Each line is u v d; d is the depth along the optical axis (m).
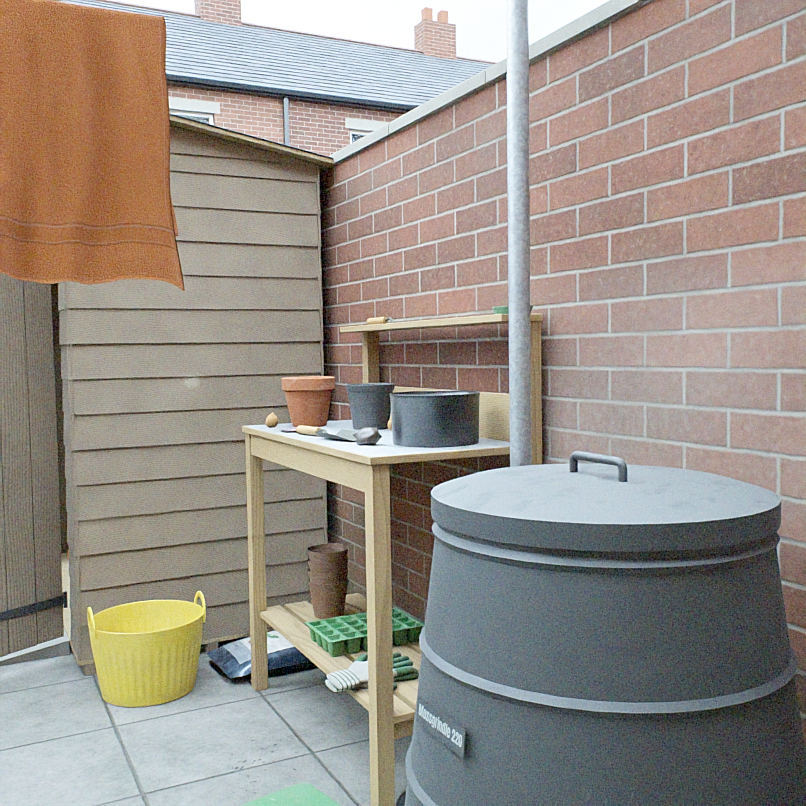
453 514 1.272
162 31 1.548
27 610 3.107
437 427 2.104
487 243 2.387
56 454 3.188
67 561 4.472
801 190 1.503
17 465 3.067
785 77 1.524
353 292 3.212
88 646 3.025
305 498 3.355
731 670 1.155
